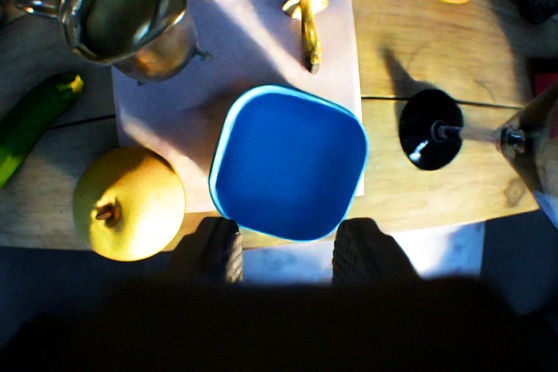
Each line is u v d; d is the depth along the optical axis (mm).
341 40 198
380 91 211
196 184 215
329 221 195
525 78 219
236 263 85
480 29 203
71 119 191
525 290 1521
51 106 158
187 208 219
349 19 194
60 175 200
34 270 1134
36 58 171
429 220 244
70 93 161
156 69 144
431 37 203
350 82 207
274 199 215
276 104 195
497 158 236
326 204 211
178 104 199
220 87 199
